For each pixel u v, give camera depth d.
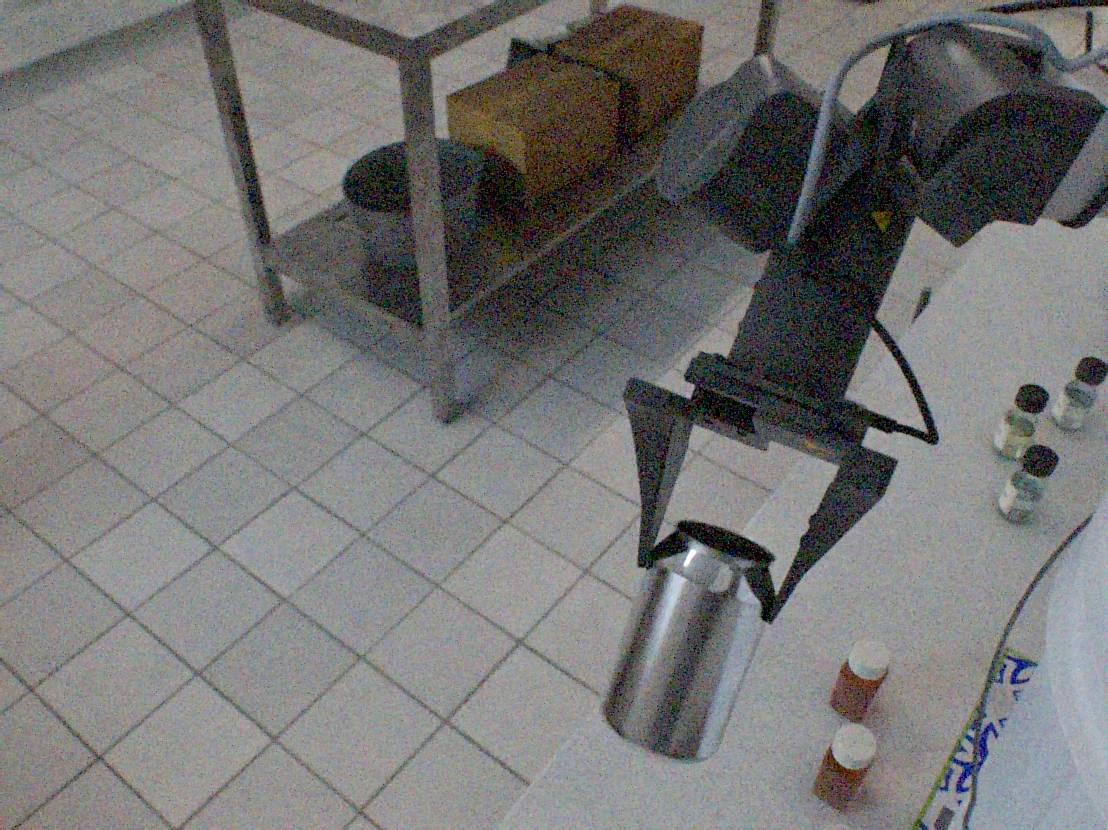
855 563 0.796
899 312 2.502
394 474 2.081
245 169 2.130
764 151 0.410
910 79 0.431
